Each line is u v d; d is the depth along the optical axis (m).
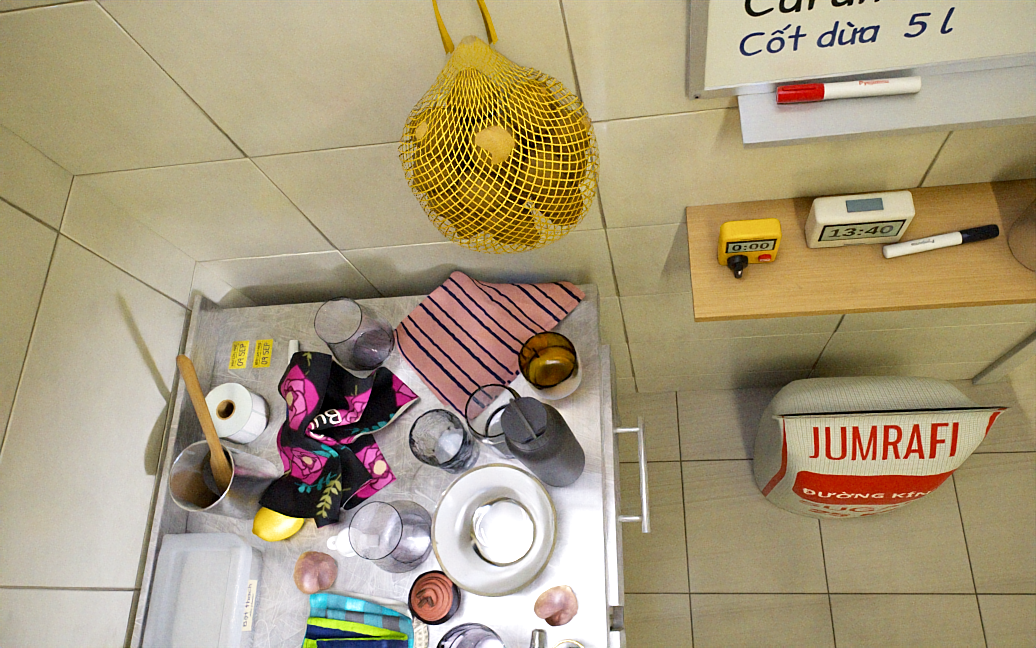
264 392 1.103
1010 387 1.726
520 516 0.970
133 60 0.718
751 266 0.937
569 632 0.912
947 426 1.270
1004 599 1.577
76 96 0.770
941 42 0.676
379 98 0.772
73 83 0.750
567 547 0.949
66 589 0.868
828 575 1.652
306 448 0.995
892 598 1.614
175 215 1.009
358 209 0.993
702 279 0.942
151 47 0.701
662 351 1.559
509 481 0.963
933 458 1.294
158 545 0.988
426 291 1.257
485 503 0.980
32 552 0.823
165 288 1.072
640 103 0.779
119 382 0.970
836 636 1.606
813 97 0.715
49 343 0.863
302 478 1.030
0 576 0.783
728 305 0.924
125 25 0.674
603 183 0.930
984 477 1.667
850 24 0.655
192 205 0.983
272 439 1.074
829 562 1.660
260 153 0.868
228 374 1.125
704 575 1.695
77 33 0.684
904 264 0.904
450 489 0.936
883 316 1.363
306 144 0.851
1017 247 0.871
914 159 0.878
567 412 1.012
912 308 0.895
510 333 1.044
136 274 1.014
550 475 0.877
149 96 0.770
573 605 0.901
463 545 0.957
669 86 0.753
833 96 0.713
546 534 0.939
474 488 0.965
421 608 0.899
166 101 0.777
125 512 0.967
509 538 0.962
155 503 1.025
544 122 0.647
